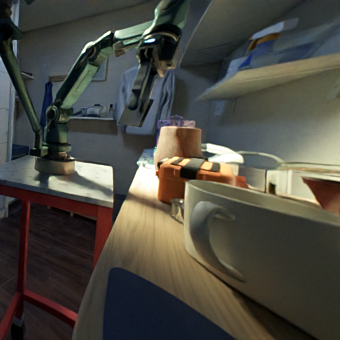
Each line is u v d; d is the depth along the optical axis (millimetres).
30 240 1731
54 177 609
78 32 2560
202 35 1373
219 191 293
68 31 2632
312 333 231
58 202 500
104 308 182
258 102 1184
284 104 1033
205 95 1303
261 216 226
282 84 1081
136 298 195
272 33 1038
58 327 1061
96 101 2452
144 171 757
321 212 252
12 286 1250
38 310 1121
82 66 586
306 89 975
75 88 623
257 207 226
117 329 170
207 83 1910
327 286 225
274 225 225
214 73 1891
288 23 1012
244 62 1064
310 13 1160
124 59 2277
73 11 2388
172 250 280
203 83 1923
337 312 226
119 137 2321
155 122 1959
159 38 371
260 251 230
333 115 871
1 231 1840
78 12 2403
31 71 2958
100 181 602
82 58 586
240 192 284
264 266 231
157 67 399
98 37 2427
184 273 245
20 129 3094
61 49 2691
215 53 1684
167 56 373
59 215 2222
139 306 190
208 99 1454
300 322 232
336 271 223
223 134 1505
